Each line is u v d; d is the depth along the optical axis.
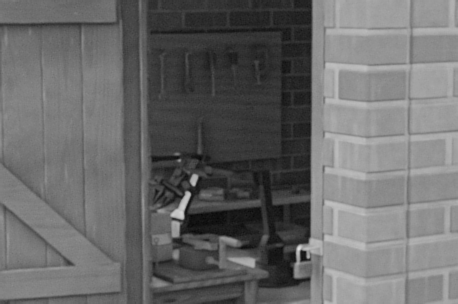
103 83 3.612
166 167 5.892
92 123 3.619
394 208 2.845
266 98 6.090
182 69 5.836
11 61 3.526
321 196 2.924
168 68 5.798
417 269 2.896
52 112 3.580
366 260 2.817
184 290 4.150
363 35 2.754
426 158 2.870
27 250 3.616
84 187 3.642
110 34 3.597
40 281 3.617
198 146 5.893
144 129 3.696
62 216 3.631
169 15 5.800
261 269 4.632
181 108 5.859
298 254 2.927
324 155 2.898
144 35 3.657
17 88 3.542
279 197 5.907
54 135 3.591
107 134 3.636
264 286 4.593
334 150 2.874
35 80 3.553
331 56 2.849
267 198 4.650
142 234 3.741
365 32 2.749
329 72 2.858
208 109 5.933
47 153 3.593
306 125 6.264
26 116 3.560
